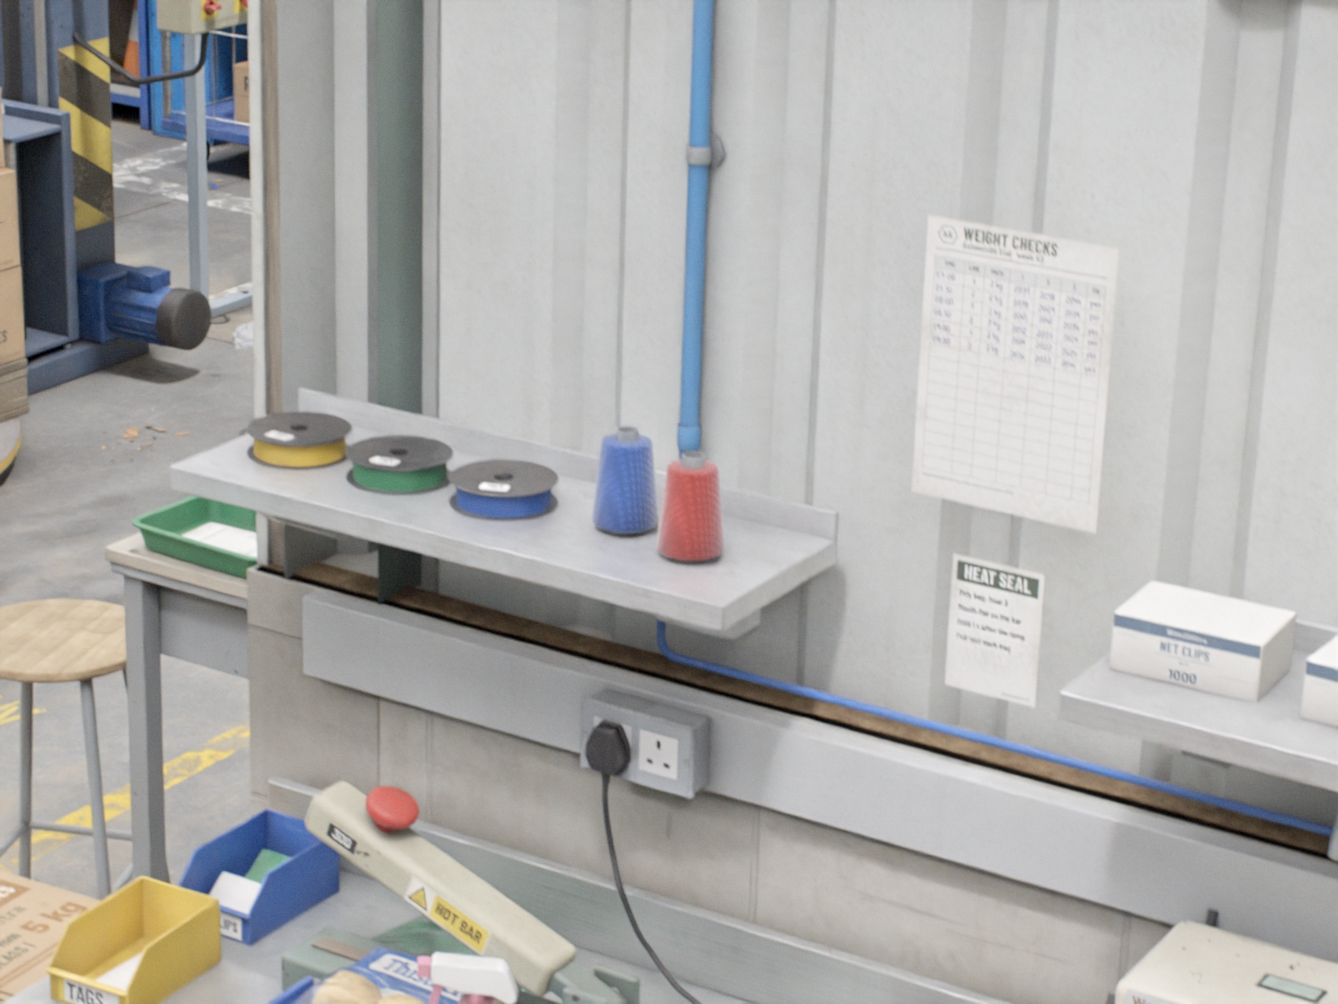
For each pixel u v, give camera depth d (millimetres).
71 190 8223
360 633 3682
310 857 3675
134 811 4835
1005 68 3171
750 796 3447
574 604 3651
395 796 3377
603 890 3585
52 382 8283
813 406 3387
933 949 3413
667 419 3477
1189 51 3031
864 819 3374
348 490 3423
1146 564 3212
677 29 3330
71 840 5772
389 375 3621
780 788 3422
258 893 3599
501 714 3603
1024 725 3343
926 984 3384
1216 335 3130
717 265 3386
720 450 3451
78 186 8348
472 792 3702
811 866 3469
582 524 3345
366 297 3745
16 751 6131
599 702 3468
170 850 5746
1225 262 3103
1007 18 3154
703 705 3450
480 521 3344
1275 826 3198
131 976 3420
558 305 3519
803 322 3382
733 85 3312
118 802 5930
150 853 4843
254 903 3595
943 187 3214
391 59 3499
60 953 3473
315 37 3600
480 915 3323
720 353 3416
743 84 3306
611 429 3557
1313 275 3028
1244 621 2978
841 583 3416
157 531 4630
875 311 3298
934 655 3382
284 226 3623
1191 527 3202
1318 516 3095
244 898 3660
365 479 3428
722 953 3519
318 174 3659
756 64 3292
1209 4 3009
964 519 3336
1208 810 3226
